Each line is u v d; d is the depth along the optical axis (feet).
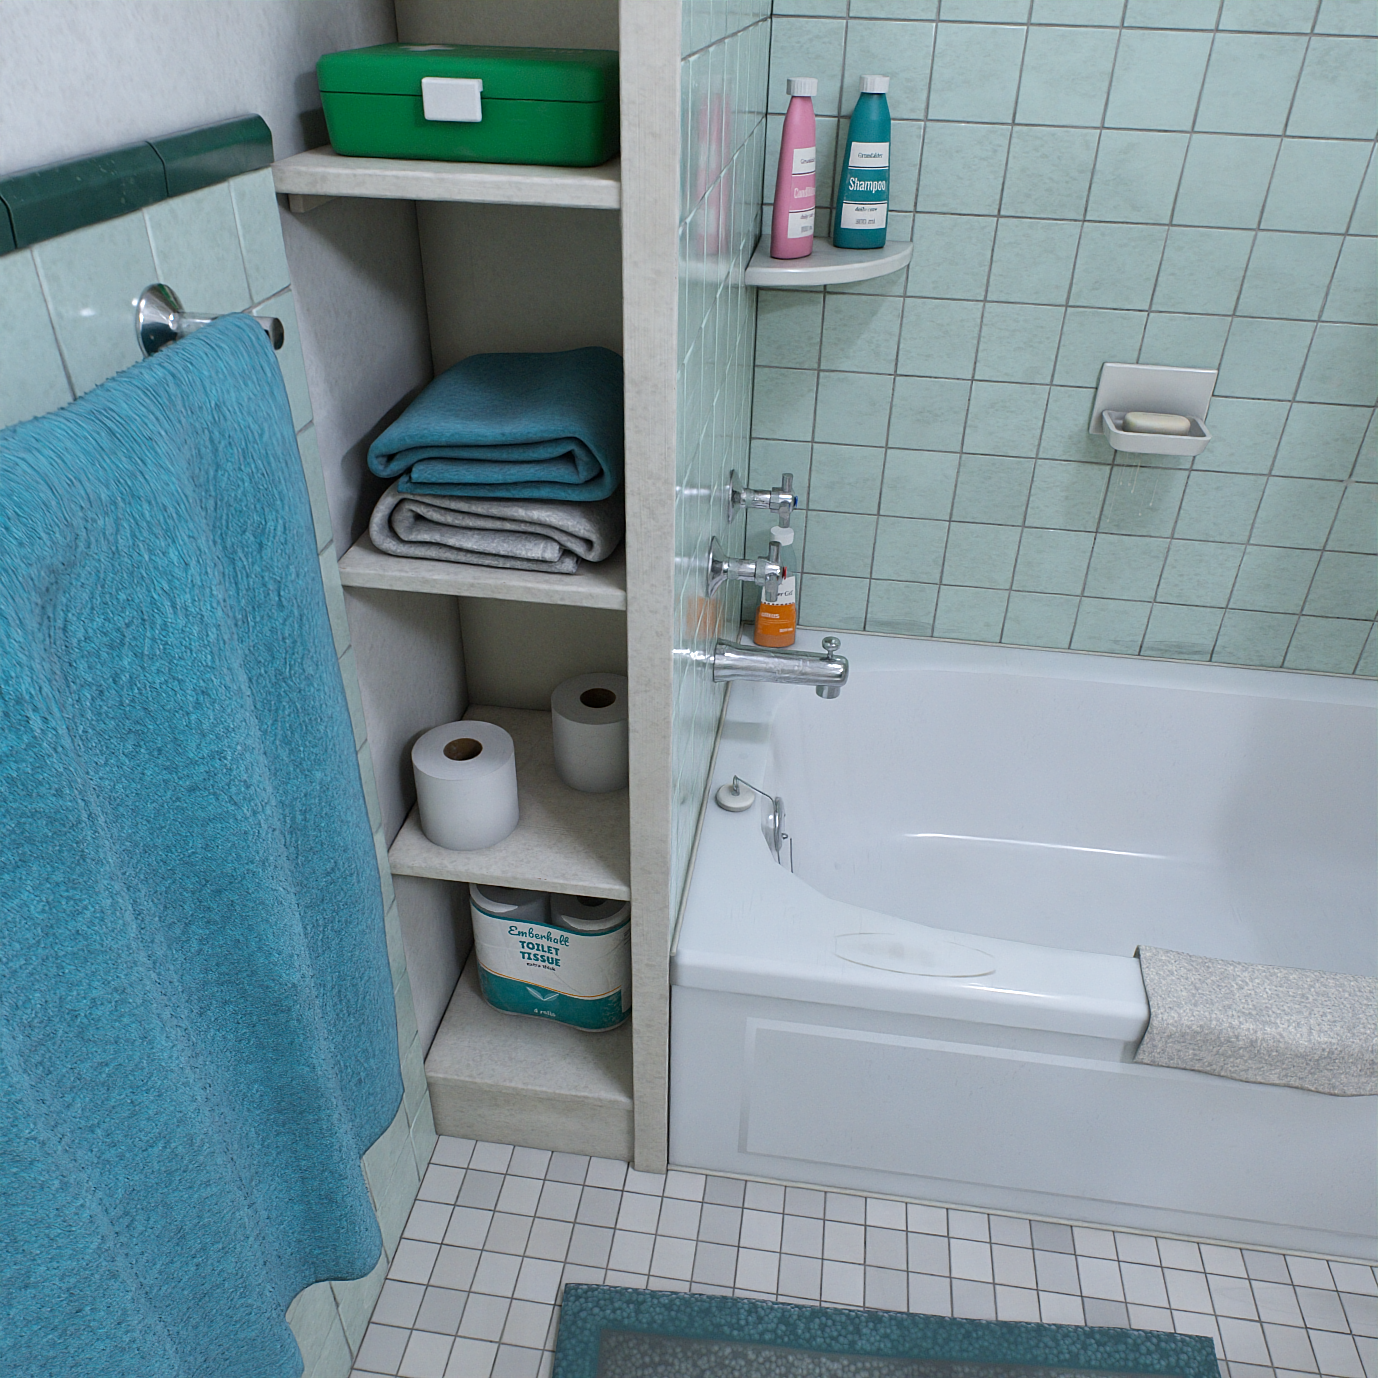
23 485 1.618
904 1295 4.401
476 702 4.879
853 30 4.594
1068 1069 4.156
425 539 3.384
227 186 2.590
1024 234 4.923
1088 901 5.964
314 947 2.892
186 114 2.458
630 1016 4.949
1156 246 4.876
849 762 6.069
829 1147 4.600
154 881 2.145
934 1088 4.314
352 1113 3.255
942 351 5.244
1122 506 5.530
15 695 1.600
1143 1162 4.383
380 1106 3.359
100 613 1.846
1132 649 5.946
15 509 1.600
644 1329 4.212
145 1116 2.091
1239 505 5.446
